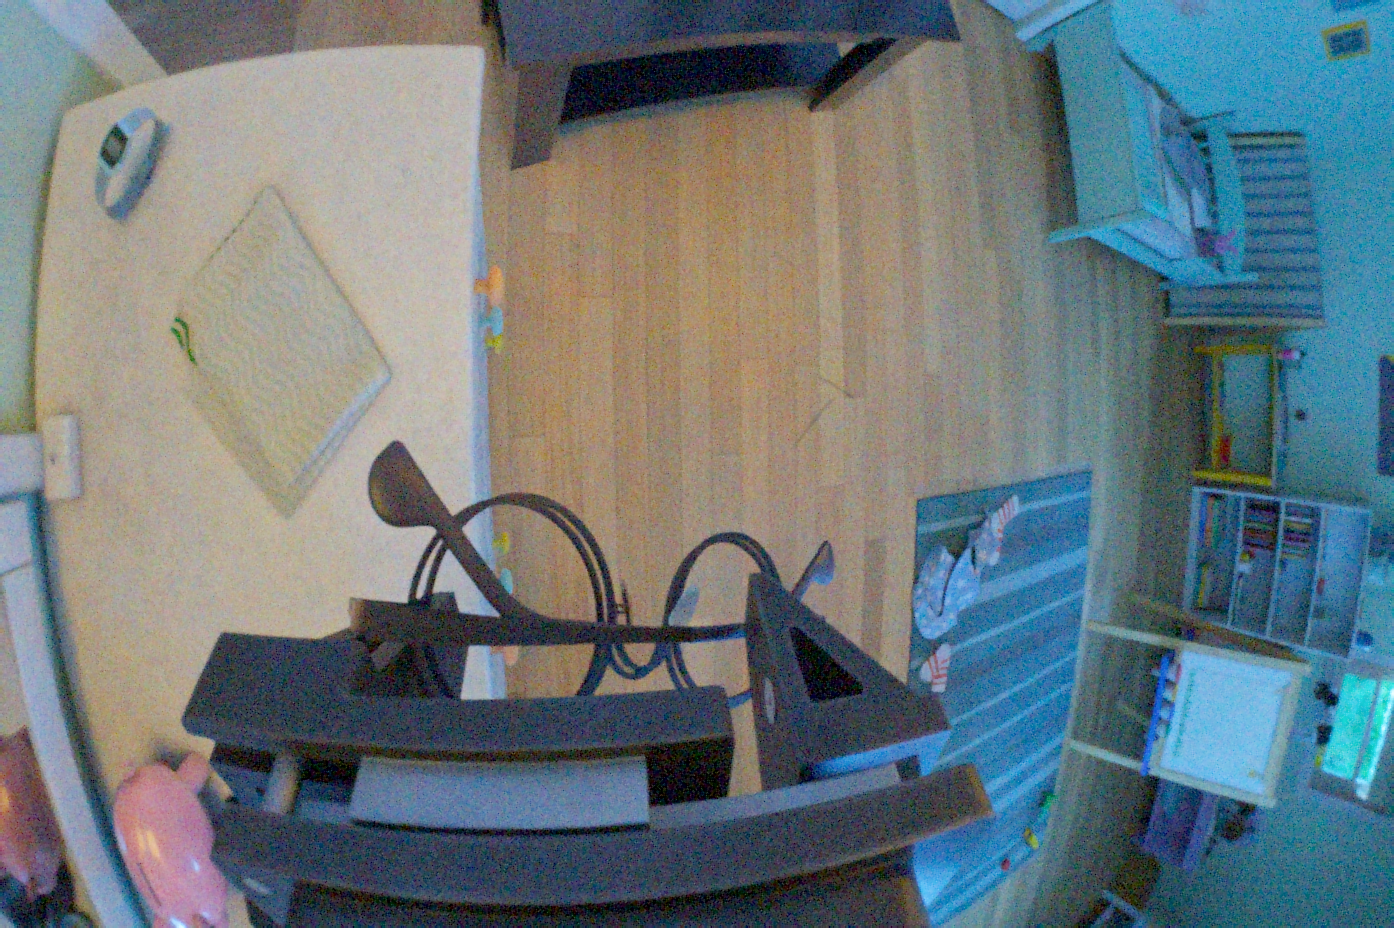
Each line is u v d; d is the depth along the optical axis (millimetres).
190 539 306
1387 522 1391
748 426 1372
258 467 327
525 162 1102
